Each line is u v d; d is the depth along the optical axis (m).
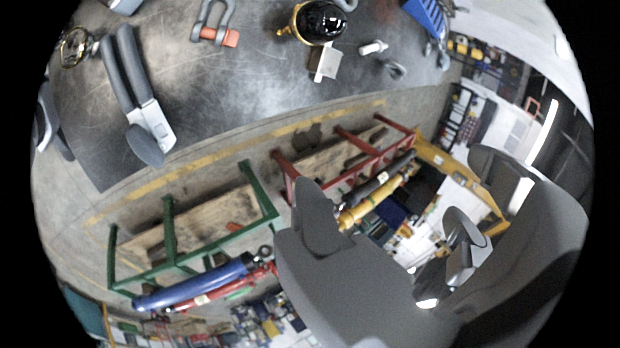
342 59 0.293
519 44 0.303
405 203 3.059
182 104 0.177
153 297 0.463
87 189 0.415
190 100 0.182
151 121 0.144
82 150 0.078
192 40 0.127
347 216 1.315
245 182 1.382
